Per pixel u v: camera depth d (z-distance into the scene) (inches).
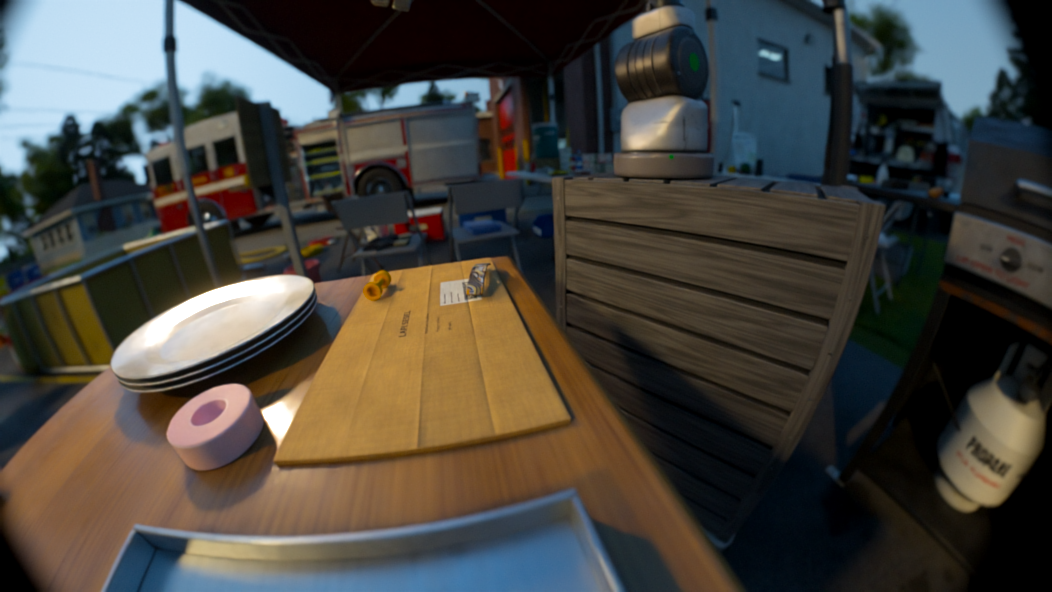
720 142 236.17
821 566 15.79
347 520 5.02
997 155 7.53
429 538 4.33
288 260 141.74
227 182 218.93
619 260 20.19
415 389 8.75
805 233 11.33
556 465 6.22
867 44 220.20
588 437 6.86
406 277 18.04
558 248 24.11
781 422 13.81
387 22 103.51
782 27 207.70
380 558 4.26
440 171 258.27
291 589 3.45
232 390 7.39
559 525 4.81
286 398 8.54
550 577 3.93
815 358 11.94
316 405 8.08
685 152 16.64
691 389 18.26
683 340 17.97
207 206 221.22
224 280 103.08
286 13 68.14
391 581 3.88
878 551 13.75
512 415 7.59
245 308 13.67
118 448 5.39
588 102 205.34
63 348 44.54
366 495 5.61
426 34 115.80
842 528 18.04
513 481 5.93
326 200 106.22
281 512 4.97
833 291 10.80
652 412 21.25
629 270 20.19
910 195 16.31
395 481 5.99
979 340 14.87
